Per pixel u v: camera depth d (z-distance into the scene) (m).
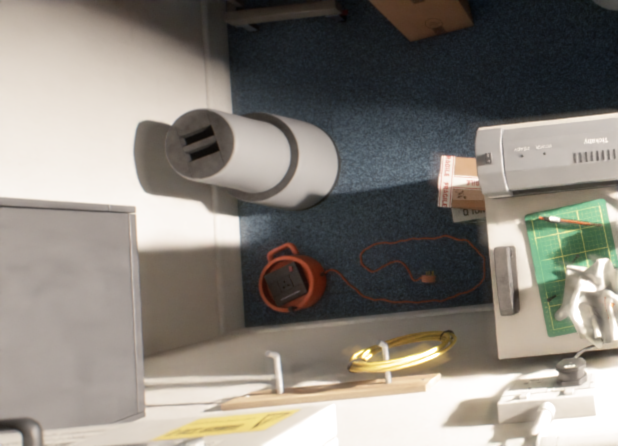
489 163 0.694
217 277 1.565
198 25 1.597
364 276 1.647
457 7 1.540
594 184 0.737
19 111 1.077
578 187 0.738
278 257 1.584
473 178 1.269
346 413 0.617
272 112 1.687
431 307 1.635
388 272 1.646
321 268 1.640
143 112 1.372
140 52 1.381
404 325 1.383
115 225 0.681
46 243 0.595
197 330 1.475
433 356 0.724
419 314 1.543
